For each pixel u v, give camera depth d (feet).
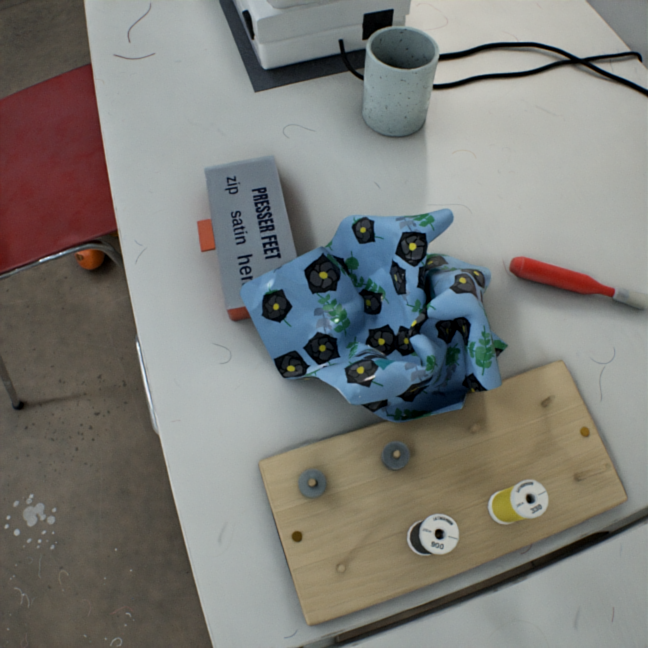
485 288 1.416
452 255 1.595
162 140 1.783
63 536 3.553
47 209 2.810
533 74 1.910
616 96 1.875
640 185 1.706
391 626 1.233
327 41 1.841
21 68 5.425
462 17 2.042
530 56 1.952
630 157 1.754
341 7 1.726
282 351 1.443
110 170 1.735
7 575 3.436
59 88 3.133
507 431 1.340
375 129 1.771
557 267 1.506
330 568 1.217
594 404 1.411
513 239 1.617
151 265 1.589
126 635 3.303
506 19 2.043
